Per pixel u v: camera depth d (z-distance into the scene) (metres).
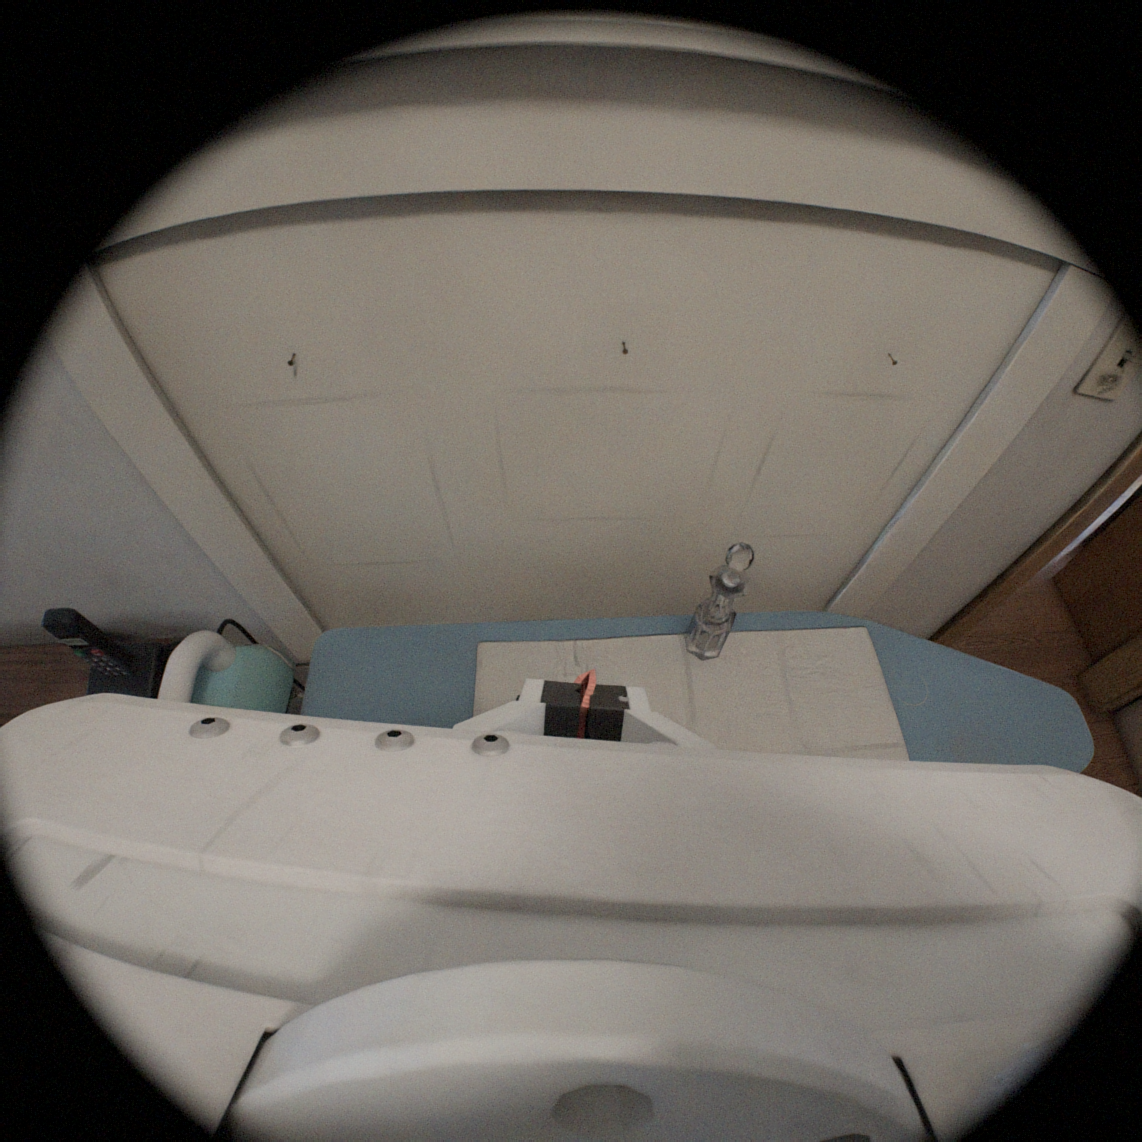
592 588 0.748
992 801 0.081
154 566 0.658
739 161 0.308
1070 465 0.607
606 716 0.126
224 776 0.071
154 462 0.477
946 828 0.074
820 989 0.051
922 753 0.610
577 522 0.627
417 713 0.609
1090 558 1.694
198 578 0.689
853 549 0.710
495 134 0.288
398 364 0.436
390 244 0.351
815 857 0.067
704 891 0.060
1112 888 0.061
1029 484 0.638
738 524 0.650
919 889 0.062
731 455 0.553
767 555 0.710
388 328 0.407
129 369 0.390
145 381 0.403
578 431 0.513
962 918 0.060
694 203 0.343
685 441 0.533
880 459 0.567
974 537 0.733
